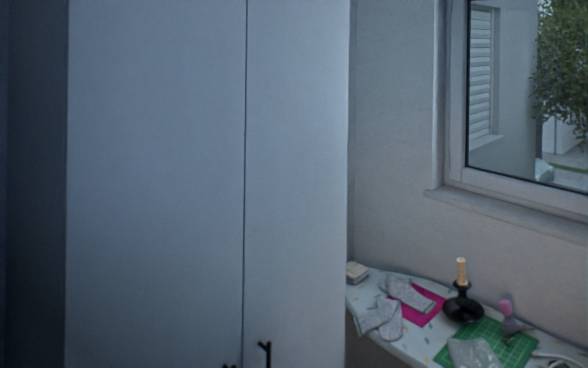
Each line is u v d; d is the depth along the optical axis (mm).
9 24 1043
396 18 1909
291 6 1051
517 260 1535
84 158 713
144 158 788
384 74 1954
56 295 727
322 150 1142
